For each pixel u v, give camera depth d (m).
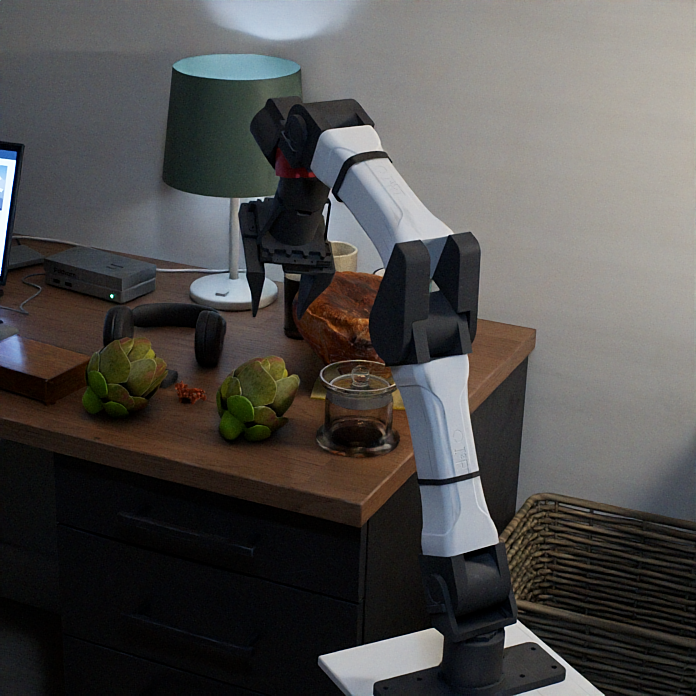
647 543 2.477
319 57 2.458
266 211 1.851
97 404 2.056
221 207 2.613
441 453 1.605
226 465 1.956
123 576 2.100
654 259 2.336
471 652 1.614
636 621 2.452
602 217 2.350
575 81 2.302
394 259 1.575
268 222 1.807
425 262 1.571
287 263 1.815
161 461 1.975
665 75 2.245
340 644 1.988
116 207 2.698
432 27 2.367
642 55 2.249
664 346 2.371
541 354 2.459
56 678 2.823
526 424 2.506
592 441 2.468
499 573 1.624
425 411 1.609
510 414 2.416
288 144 1.719
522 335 2.401
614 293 2.379
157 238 2.683
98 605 2.135
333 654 1.713
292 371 2.241
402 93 2.420
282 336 2.364
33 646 2.918
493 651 1.619
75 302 2.467
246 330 2.382
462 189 2.428
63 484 2.093
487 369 2.272
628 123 2.289
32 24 2.655
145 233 2.690
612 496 2.483
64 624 2.173
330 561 1.954
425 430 1.617
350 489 1.908
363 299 2.168
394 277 1.581
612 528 2.435
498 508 2.448
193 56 2.448
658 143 2.280
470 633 1.611
